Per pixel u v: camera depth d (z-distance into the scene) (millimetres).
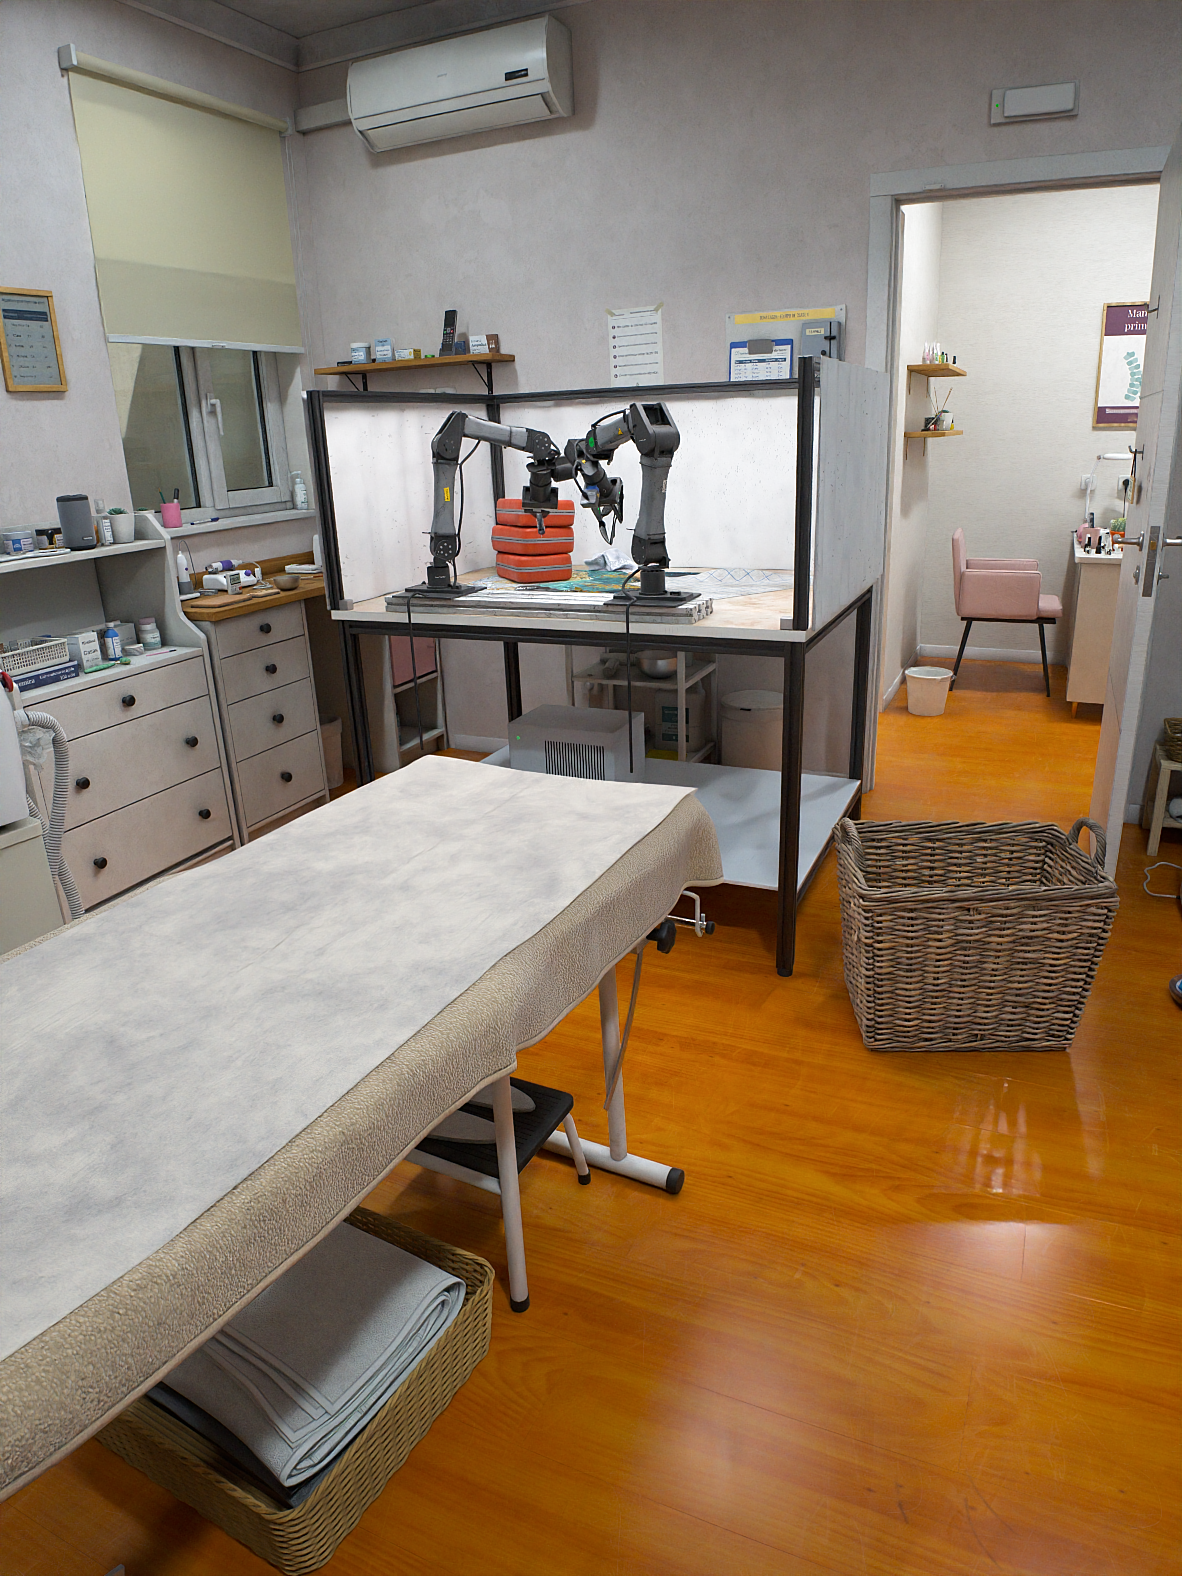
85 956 1231
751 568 3206
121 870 2931
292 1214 859
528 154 3515
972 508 5558
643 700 4033
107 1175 850
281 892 1393
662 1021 2363
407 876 1433
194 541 3619
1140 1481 1251
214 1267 784
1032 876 2377
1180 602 3115
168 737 3043
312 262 3995
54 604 3096
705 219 3341
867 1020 2182
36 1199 815
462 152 3611
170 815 3084
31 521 3011
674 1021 2361
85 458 3158
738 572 2957
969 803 3625
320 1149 895
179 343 3411
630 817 1606
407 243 3819
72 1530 1238
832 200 3160
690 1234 1722
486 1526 1245
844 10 2962
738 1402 1406
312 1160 884
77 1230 776
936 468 5570
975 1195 1776
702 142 3263
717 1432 1362
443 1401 1399
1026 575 4808
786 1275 1626
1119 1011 2311
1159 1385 1385
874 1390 1413
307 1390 1284
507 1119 1449
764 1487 1282
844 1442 1337
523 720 3217
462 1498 1282
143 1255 753
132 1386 706
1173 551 3077
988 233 5081
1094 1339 1469
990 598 4902
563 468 2667
